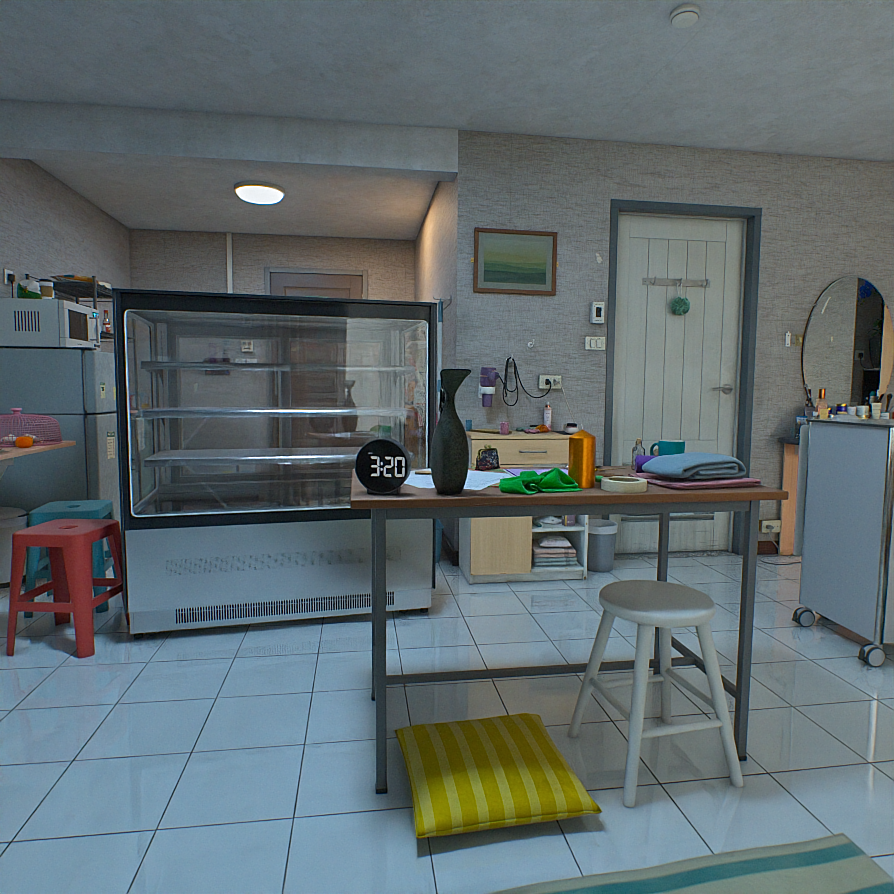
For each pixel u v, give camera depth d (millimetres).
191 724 1808
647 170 3443
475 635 2485
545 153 3350
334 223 5165
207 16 2279
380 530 1450
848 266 3676
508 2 2187
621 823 1408
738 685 1642
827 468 2454
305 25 2335
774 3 2172
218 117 3094
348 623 2601
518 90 2836
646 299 3605
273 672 2146
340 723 1823
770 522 3698
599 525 3509
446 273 3732
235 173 3967
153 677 2099
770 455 3705
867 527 2246
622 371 3614
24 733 1749
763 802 1481
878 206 3672
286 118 3142
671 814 1438
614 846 1336
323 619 2644
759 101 2916
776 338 3646
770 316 3628
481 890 1215
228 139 3109
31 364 3197
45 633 2461
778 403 3683
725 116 3081
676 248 3605
